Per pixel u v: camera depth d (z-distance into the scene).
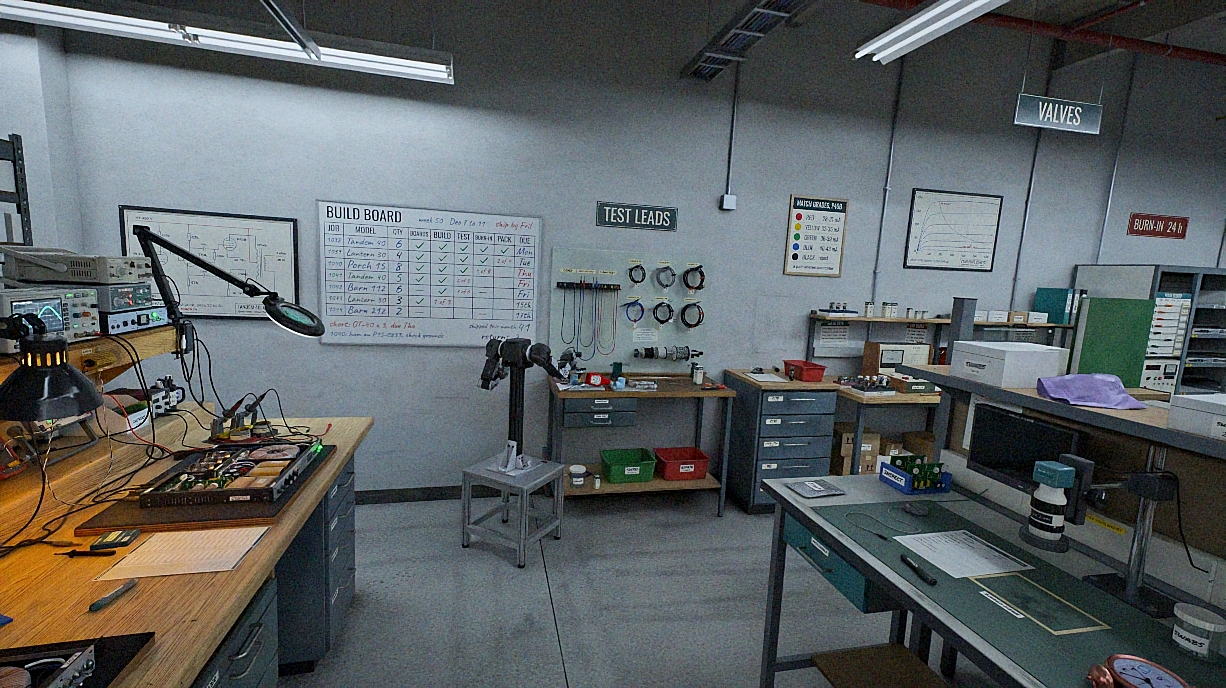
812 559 1.777
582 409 3.309
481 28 3.370
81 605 1.152
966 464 2.037
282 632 2.095
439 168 3.424
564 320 3.732
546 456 3.834
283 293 3.303
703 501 3.921
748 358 4.145
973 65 4.250
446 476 3.713
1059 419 1.754
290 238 3.270
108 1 2.466
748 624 2.572
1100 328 1.731
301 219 3.280
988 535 1.671
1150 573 1.491
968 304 2.081
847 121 4.060
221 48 2.737
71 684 0.889
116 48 2.961
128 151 3.035
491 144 3.478
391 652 2.277
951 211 4.382
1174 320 4.318
